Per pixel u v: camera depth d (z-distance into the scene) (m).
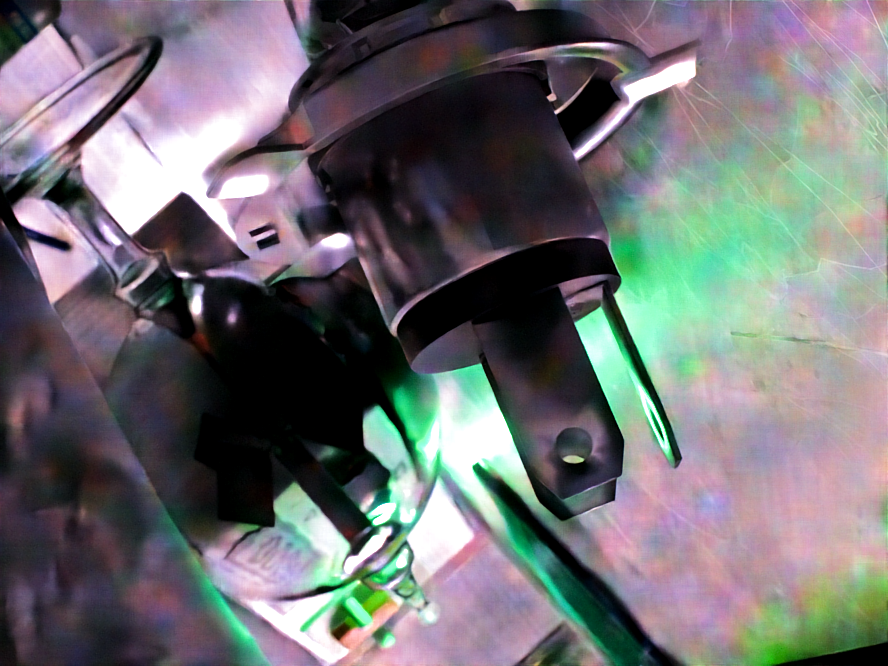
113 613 0.058
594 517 0.565
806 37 0.139
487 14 0.159
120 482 0.064
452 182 0.153
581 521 0.612
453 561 2.119
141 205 1.241
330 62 0.158
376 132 0.156
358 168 0.158
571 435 0.166
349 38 0.157
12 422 0.063
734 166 0.180
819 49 0.139
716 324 0.238
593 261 0.154
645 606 0.649
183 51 0.549
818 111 0.149
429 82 0.144
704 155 0.186
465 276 0.152
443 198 0.153
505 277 0.151
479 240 0.151
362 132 0.157
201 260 1.038
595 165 0.229
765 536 0.327
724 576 0.413
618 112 0.170
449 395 0.680
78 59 1.092
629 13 0.172
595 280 0.155
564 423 0.149
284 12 0.340
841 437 0.225
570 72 0.168
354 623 1.143
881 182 0.149
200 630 0.061
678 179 0.201
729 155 0.179
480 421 0.652
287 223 0.165
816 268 0.182
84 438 0.065
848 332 0.189
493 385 0.168
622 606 0.741
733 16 0.149
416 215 0.154
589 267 0.153
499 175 0.153
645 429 0.353
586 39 0.149
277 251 0.172
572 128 0.176
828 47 0.137
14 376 0.065
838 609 0.317
